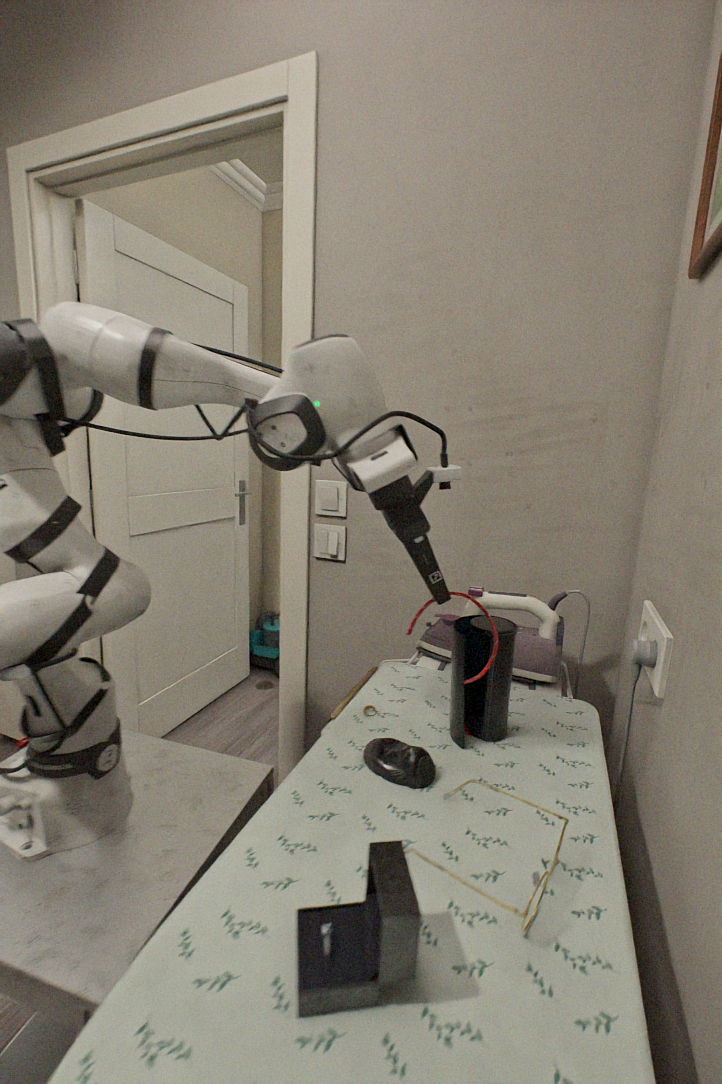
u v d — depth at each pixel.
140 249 1.691
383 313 1.044
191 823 0.717
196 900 0.422
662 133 0.810
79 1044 0.319
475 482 1.022
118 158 1.270
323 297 1.092
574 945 0.394
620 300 0.870
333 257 1.068
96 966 0.518
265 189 2.477
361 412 0.533
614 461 0.913
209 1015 0.338
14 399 0.605
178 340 0.626
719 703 0.428
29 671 0.585
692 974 0.421
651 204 0.831
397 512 0.565
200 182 2.160
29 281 1.434
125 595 0.697
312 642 1.249
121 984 0.355
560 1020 0.342
